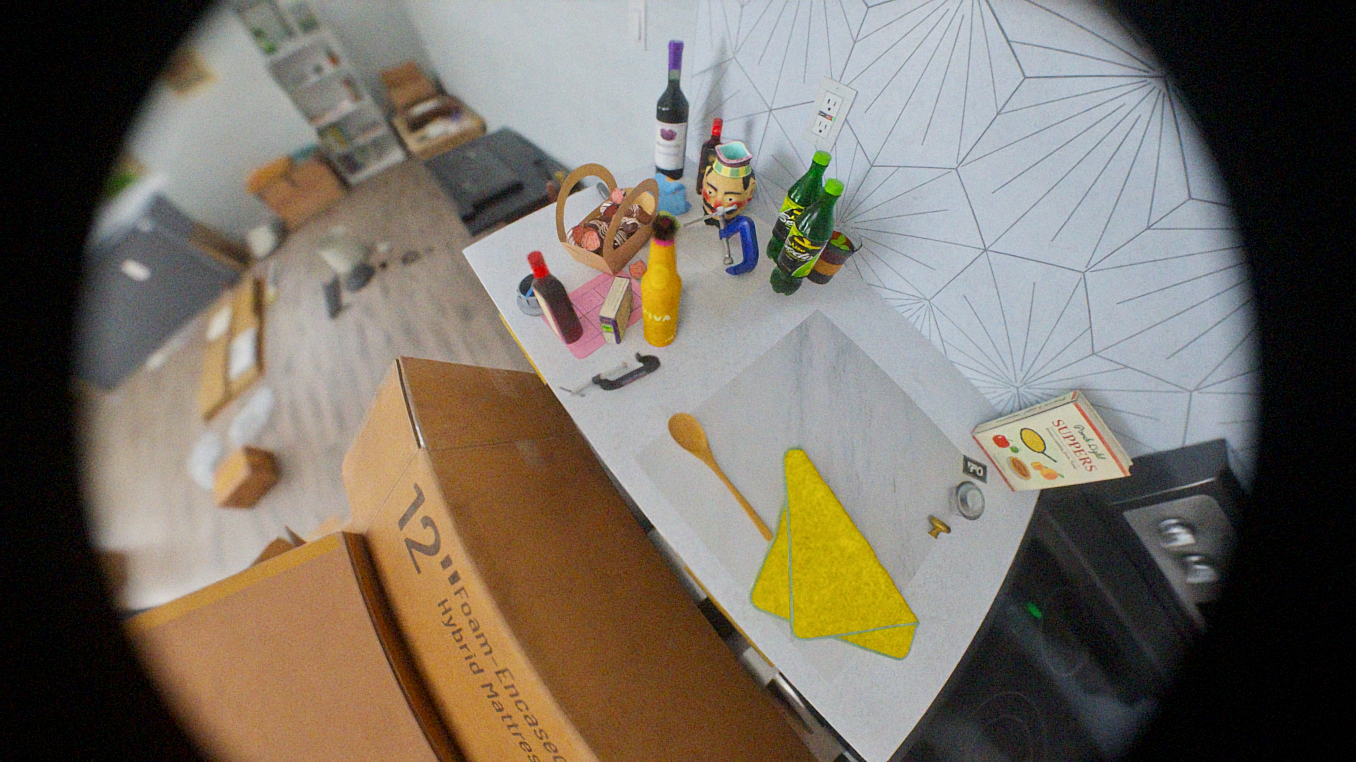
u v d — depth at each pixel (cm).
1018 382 42.0
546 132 128.6
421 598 35.2
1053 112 20.9
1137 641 28.3
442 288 168.6
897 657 31.8
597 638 36.1
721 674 46.7
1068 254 27.6
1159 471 23.7
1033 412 34.5
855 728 28.3
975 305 42.6
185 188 133.3
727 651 52.3
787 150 53.7
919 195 40.4
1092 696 25.7
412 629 36.7
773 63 43.3
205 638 21.9
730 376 48.7
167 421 120.5
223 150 140.3
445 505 33.4
